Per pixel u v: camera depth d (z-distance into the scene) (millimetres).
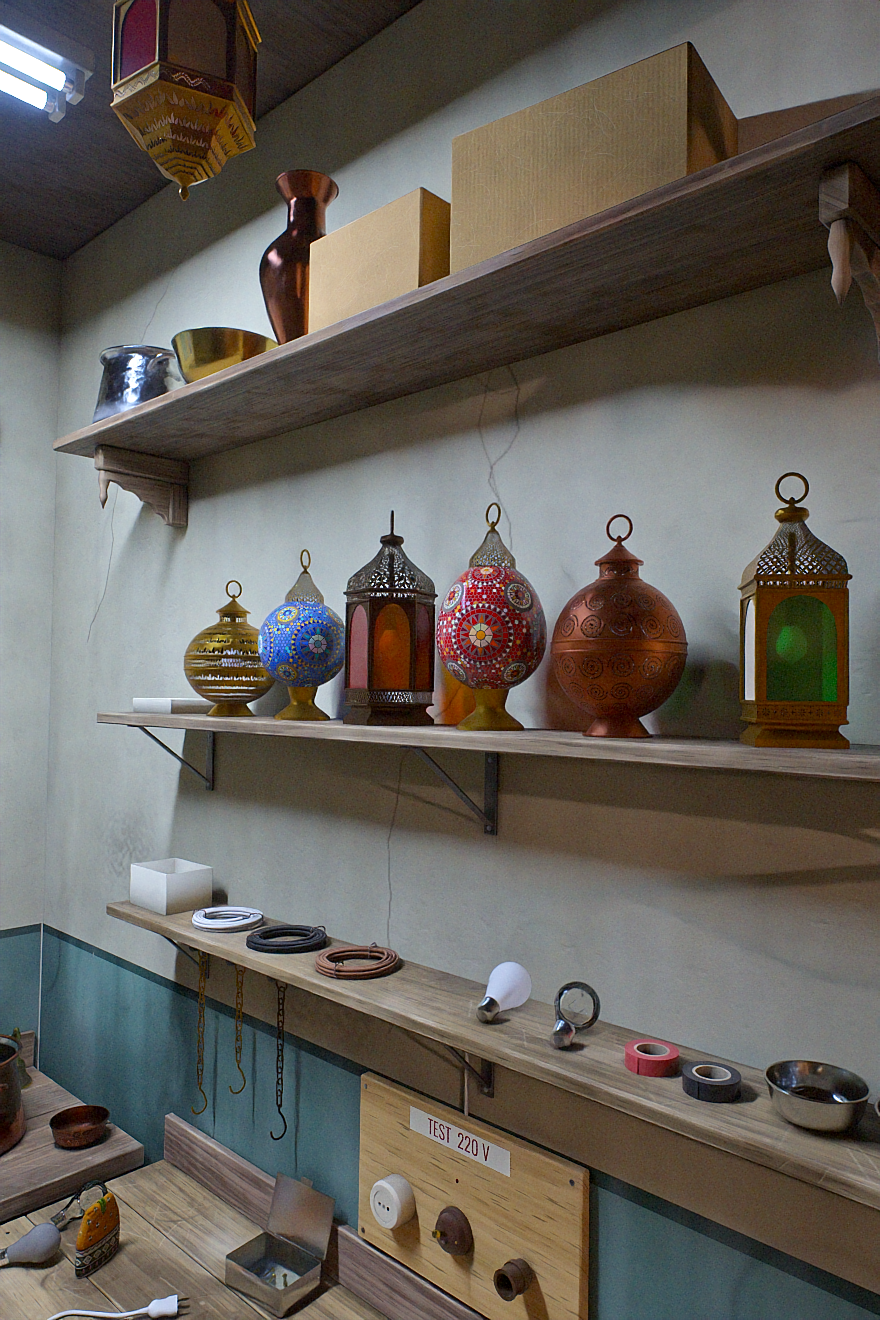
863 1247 961
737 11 1109
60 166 1993
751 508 1075
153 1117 1963
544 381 1295
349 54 1657
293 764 1666
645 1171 1141
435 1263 1349
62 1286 1485
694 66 977
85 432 1765
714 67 1128
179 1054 1899
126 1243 1602
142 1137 1992
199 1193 1763
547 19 1314
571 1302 1182
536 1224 1225
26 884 2353
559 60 1297
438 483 1434
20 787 2345
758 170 835
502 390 1349
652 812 1152
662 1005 1133
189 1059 1872
